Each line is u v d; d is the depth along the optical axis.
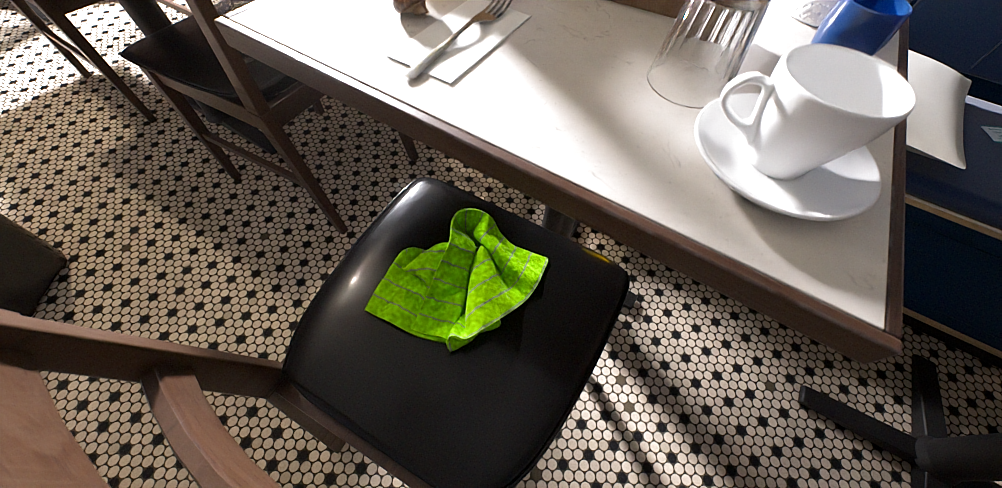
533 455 0.462
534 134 0.345
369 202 1.214
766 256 0.283
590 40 0.438
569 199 0.315
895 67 0.436
